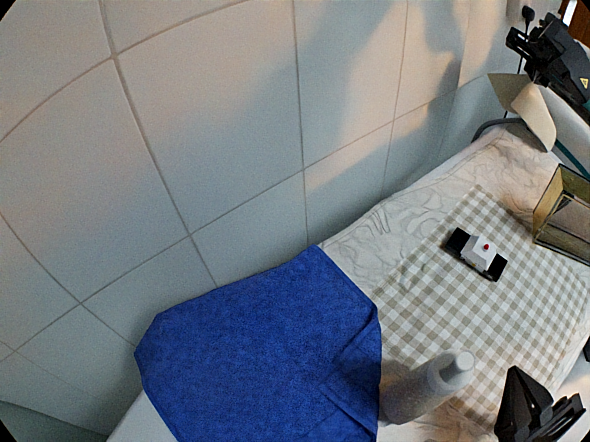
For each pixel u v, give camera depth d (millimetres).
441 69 627
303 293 466
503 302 440
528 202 532
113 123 337
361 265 489
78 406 654
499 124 647
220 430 370
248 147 485
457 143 908
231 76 391
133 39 286
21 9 174
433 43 557
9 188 283
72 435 635
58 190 339
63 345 498
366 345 418
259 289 472
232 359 421
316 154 584
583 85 328
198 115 401
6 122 235
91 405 688
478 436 338
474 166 579
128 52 293
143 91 336
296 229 704
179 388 399
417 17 488
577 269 451
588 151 526
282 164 551
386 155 721
